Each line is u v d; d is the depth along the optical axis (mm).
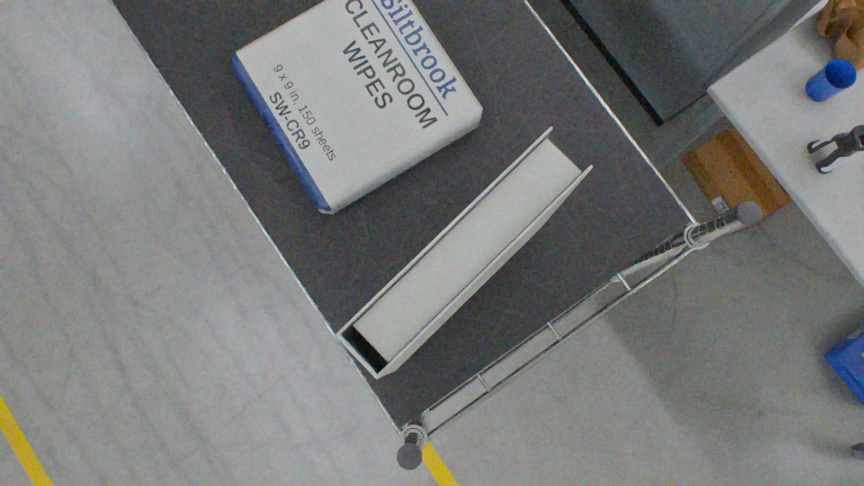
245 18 940
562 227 894
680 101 2193
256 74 880
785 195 2259
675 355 2301
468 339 873
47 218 2381
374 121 870
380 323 591
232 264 2354
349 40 887
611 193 901
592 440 2260
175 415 2279
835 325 2313
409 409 860
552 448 2257
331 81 879
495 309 879
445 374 867
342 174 860
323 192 857
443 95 875
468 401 2281
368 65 882
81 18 2492
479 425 2269
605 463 2249
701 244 880
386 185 904
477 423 2270
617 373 2293
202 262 2355
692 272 2342
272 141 914
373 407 2280
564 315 1278
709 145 2285
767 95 1642
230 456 2258
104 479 2249
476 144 912
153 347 2313
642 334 2312
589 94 921
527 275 885
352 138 867
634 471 2245
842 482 2237
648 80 2288
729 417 2270
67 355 2310
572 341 2309
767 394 2280
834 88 1554
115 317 2329
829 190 1607
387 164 863
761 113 1636
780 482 2238
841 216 1597
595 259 888
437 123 870
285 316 2326
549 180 609
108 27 2486
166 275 2349
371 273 886
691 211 2374
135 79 2456
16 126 2431
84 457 2260
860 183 1609
